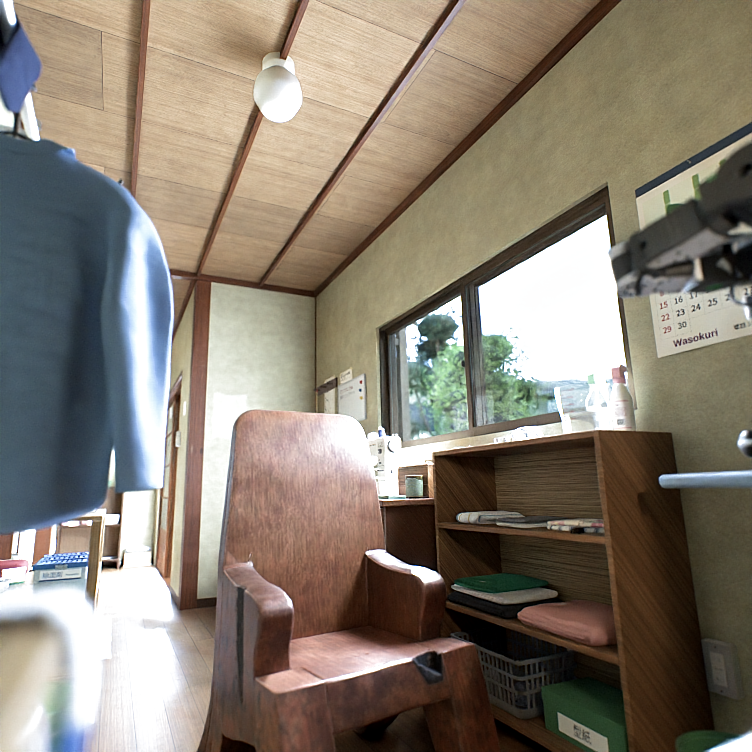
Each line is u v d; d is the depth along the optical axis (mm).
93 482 1003
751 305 862
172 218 3141
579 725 1388
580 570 1717
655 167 1585
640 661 1251
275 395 4038
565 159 1922
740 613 1284
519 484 2004
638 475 1378
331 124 2367
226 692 1334
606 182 1751
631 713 1207
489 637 1974
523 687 1646
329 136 2446
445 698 1271
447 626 1905
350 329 3643
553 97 2002
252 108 2257
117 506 5844
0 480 882
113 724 1753
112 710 1868
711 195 751
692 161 1475
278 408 4028
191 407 3740
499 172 2268
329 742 1080
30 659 194
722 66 1423
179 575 3616
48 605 258
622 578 1279
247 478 1589
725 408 1351
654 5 1630
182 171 2686
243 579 1393
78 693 237
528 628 1518
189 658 2437
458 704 1279
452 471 2049
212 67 2034
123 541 5820
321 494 1705
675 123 1536
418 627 1454
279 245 3517
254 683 1184
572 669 1654
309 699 1106
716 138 1424
